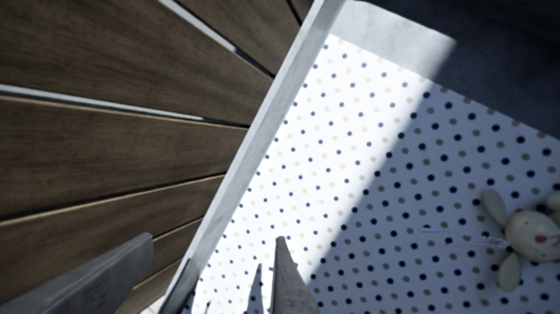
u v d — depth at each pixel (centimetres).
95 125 34.6
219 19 44.0
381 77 24.0
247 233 28.2
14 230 32.5
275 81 22.2
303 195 26.4
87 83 30.9
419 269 23.8
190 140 54.8
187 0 36.8
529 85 21.3
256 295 28.2
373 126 24.3
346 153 25.1
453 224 23.0
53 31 25.6
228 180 23.8
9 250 33.3
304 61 24.1
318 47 25.0
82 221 41.1
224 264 29.1
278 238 13.3
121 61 33.1
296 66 23.1
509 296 22.1
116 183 43.1
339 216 25.5
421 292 23.9
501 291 22.2
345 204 25.3
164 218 62.1
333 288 26.0
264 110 22.6
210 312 29.8
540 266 21.4
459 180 22.7
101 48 30.2
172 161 53.2
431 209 23.4
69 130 32.0
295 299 8.2
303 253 26.7
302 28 21.4
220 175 77.7
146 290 74.1
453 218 22.9
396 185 24.0
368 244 24.9
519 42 21.3
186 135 52.7
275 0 55.1
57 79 28.0
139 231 56.0
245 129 75.4
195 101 49.7
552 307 21.3
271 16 56.9
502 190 21.9
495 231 22.1
